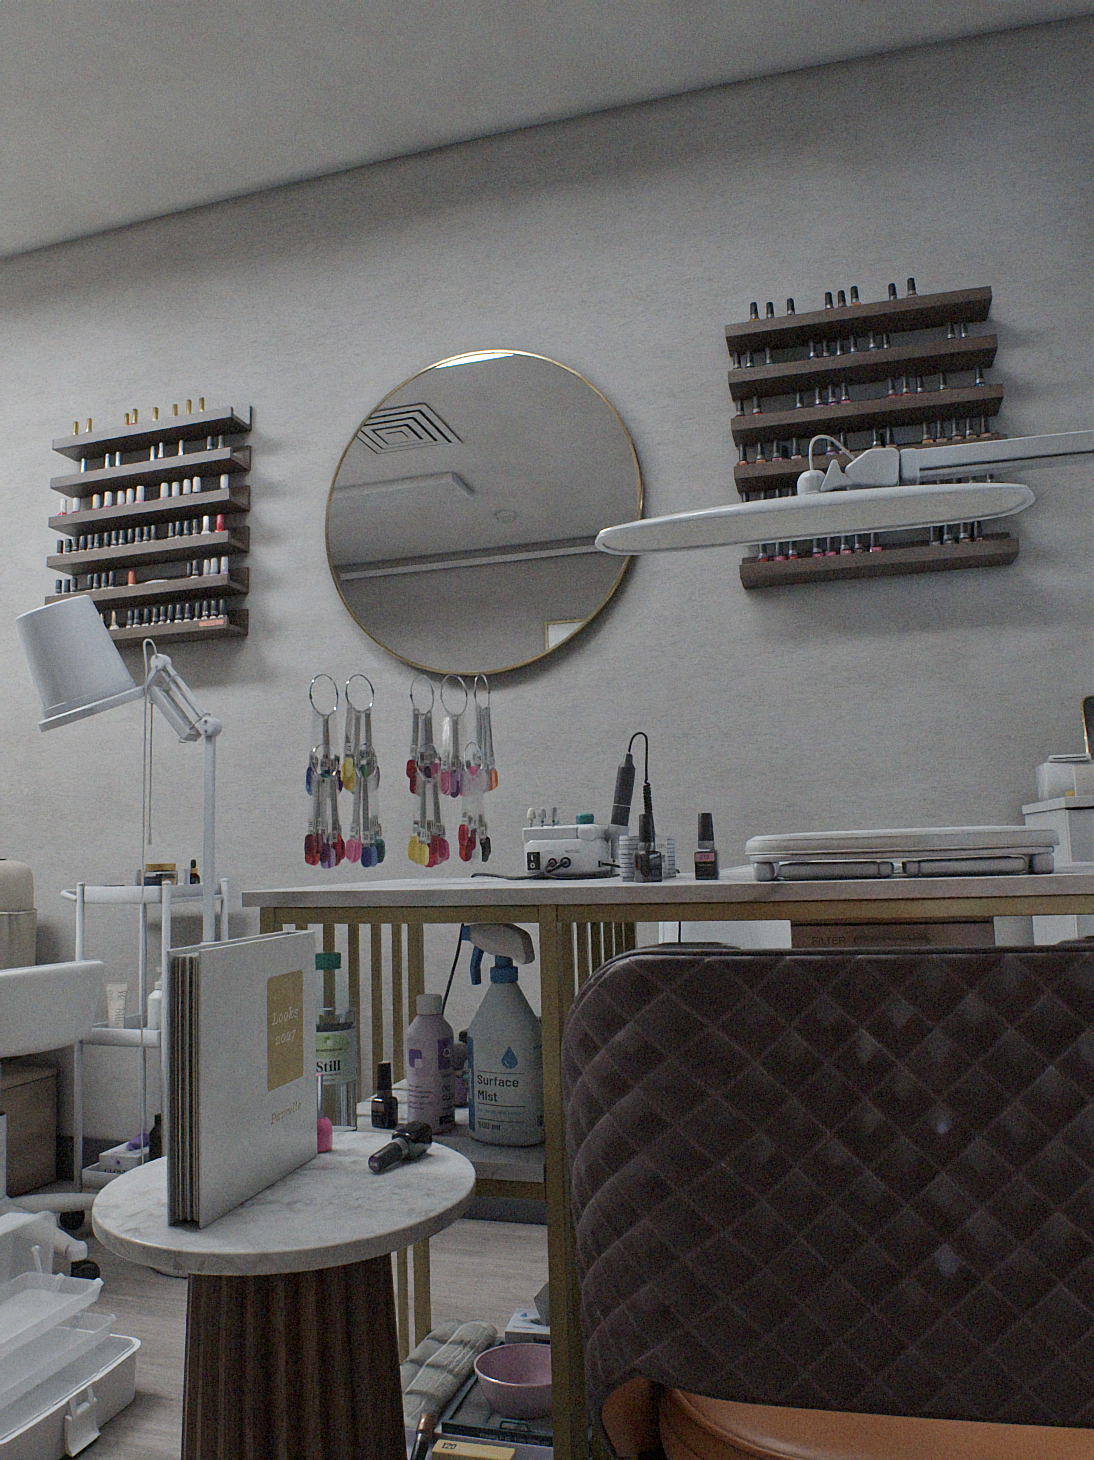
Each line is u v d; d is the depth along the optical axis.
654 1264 0.594
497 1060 1.112
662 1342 0.590
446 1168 0.914
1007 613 2.115
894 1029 0.552
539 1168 1.029
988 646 2.119
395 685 2.494
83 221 2.880
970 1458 0.579
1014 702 2.092
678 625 2.312
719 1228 0.575
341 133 2.568
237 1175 0.821
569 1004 1.116
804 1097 0.565
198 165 2.666
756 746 2.233
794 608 2.243
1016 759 2.079
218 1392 0.797
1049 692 2.075
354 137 2.586
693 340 2.378
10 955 2.509
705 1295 0.576
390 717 2.488
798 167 2.353
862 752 2.168
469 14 2.197
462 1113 1.247
